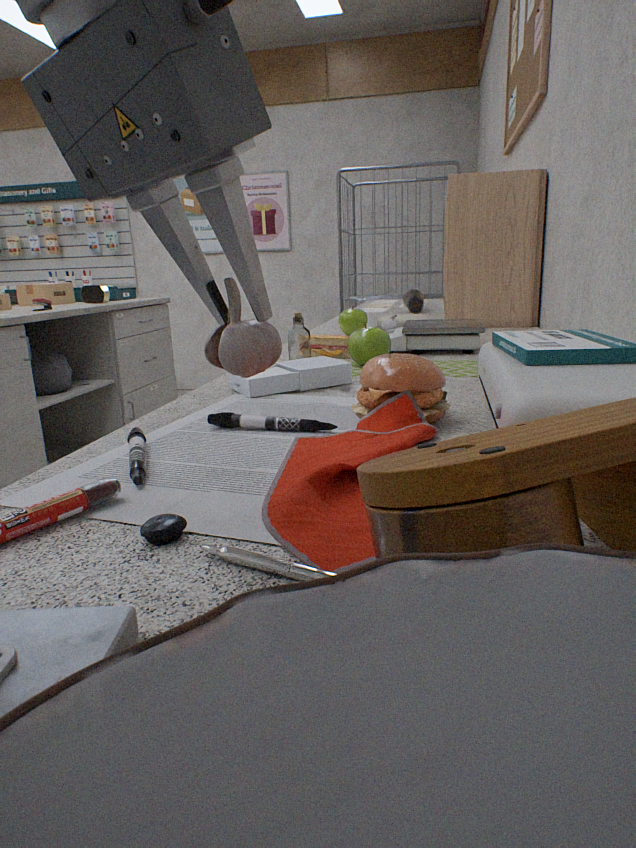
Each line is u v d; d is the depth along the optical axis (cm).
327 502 42.6
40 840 9.3
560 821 13.3
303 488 41.3
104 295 315.9
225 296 504.7
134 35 27.9
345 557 34.8
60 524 41.3
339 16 400.5
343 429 62.5
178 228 38.7
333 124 450.7
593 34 103.4
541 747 13.6
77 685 10.2
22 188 508.6
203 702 11.6
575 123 116.2
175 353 528.4
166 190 37.6
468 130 433.3
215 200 34.3
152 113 30.4
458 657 13.8
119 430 65.7
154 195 37.0
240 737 12.0
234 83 30.5
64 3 29.0
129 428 66.4
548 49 145.5
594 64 102.4
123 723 10.6
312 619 12.9
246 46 449.0
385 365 61.9
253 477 49.0
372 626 13.4
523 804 13.4
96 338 318.0
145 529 37.6
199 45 28.7
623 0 86.4
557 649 13.7
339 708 13.0
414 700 13.5
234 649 12.2
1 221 524.7
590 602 13.7
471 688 13.7
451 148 438.8
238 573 33.8
